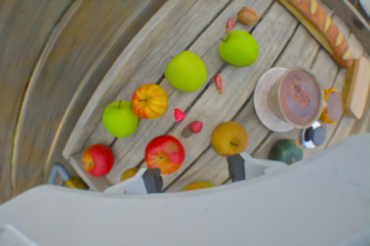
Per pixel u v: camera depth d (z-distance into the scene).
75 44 0.199
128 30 0.287
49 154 0.318
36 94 0.182
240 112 0.256
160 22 0.233
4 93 0.119
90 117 0.257
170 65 0.211
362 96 0.152
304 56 0.225
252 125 0.247
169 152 0.212
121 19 0.247
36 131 0.222
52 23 0.137
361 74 0.152
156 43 0.277
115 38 0.278
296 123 0.166
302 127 0.159
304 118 0.163
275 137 0.237
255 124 0.246
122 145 0.293
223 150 0.205
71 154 0.273
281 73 0.226
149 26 0.228
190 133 0.267
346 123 0.195
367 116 0.155
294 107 0.167
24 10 0.089
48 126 0.251
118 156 0.294
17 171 0.201
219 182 0.254
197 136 0.265
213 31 0.263
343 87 0.197
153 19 0.228
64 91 0.244
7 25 0.080
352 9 0.145
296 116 0.166
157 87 0.232
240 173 0.075
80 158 0.286
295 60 0.230
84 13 0.172
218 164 0.256
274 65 0.246
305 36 0.224
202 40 0.267
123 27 0.275
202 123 0.243
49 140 0.277
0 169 0.148
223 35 0.259
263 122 0.227
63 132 0.316
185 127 0.269
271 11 0.239
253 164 0.068
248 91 0.249
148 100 0.227
